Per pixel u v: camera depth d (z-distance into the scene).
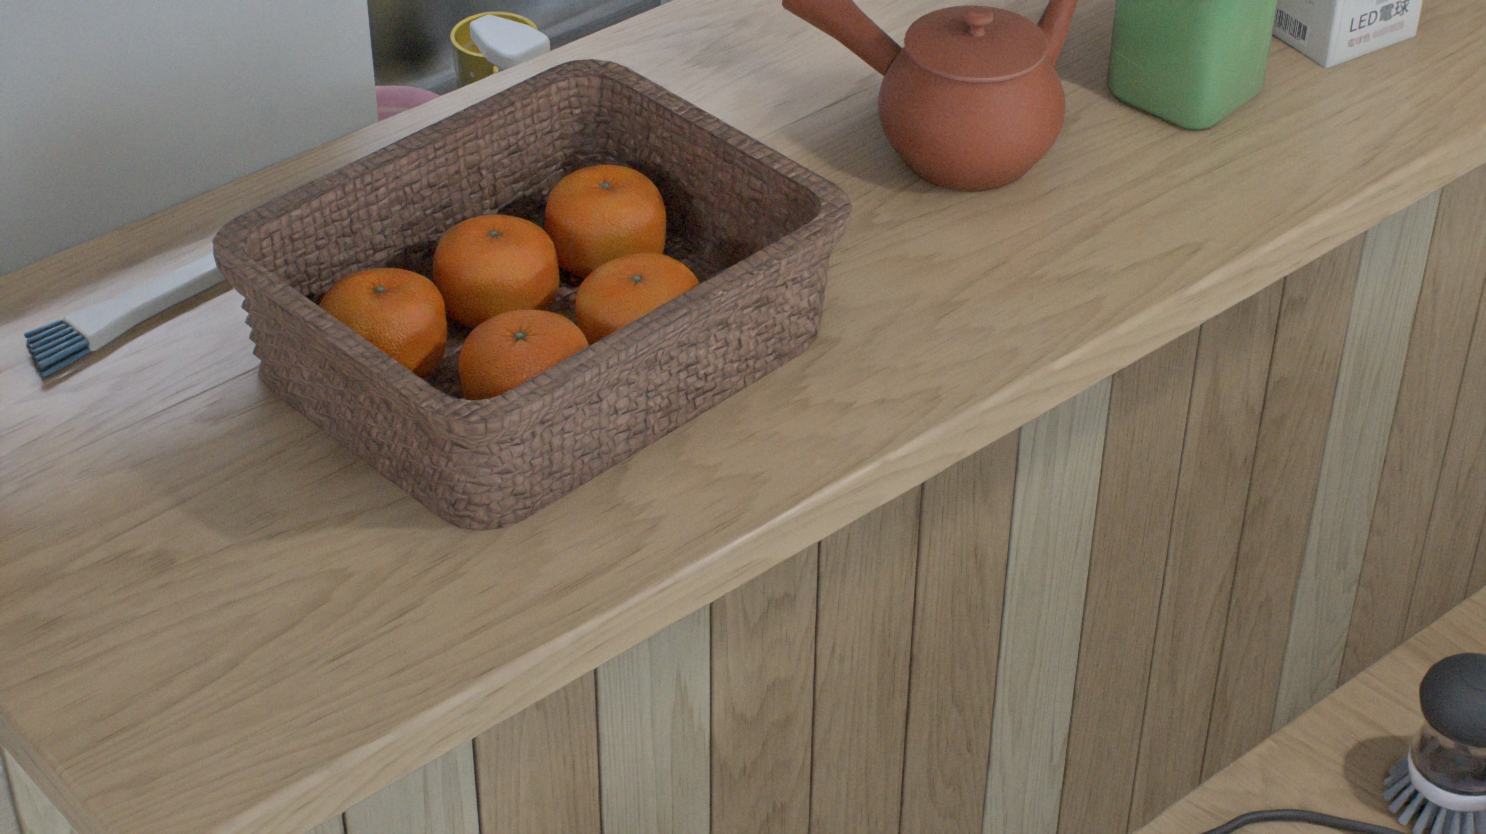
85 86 1.375
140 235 1.346
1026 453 1.763
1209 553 2.014
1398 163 1.406
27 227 1.395
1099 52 1.495
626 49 1.494
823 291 1.263
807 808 1.803
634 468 1.202
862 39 1.406
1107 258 1.336
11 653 1.104
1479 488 2.292
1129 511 1.897
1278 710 2.243
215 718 1.075
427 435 1.138
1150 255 1.338
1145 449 1.868
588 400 1.161
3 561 1.149
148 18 1.382
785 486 1.193
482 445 1.131
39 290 1.307
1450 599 2.372
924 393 1.247
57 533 1.164
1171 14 1.395
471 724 1.099
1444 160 1.424
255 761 1.056
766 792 1.757
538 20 2.200
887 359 1.268
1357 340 2.001
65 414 1.230
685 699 1.637
